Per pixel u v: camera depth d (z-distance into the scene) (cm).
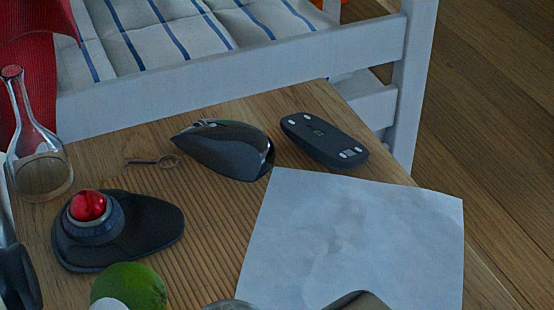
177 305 60.9
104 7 148.2
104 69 127.4
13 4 72.1
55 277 63.5
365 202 71.3
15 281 40.9
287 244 66.6
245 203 70.9
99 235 63.9
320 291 62.5
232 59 116.8
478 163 189.6
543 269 160.2
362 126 81.4
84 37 138.6
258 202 71.1
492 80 221.3
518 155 192.5
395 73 138.4
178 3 148.3
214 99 120.5
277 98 85.6
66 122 110.2
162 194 71.8
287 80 124.9
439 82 219.8
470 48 236.2
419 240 67.6
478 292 62.6
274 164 75.6
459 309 61.1
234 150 72.6
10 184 73.3
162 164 75.5
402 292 62.6
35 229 68.2
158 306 56.2
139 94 113.1
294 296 62.0
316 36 121.5
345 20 249.5
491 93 215.6
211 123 76.0
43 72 80.9
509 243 166.8
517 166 188.8
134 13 146.4
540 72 225.5
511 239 167.8
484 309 61.1
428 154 192.5
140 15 145.9
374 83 147.9
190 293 62.0
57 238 64.5
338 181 73.5
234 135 73.3
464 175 185.9
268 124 81.6
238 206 70.6
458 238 67.7
